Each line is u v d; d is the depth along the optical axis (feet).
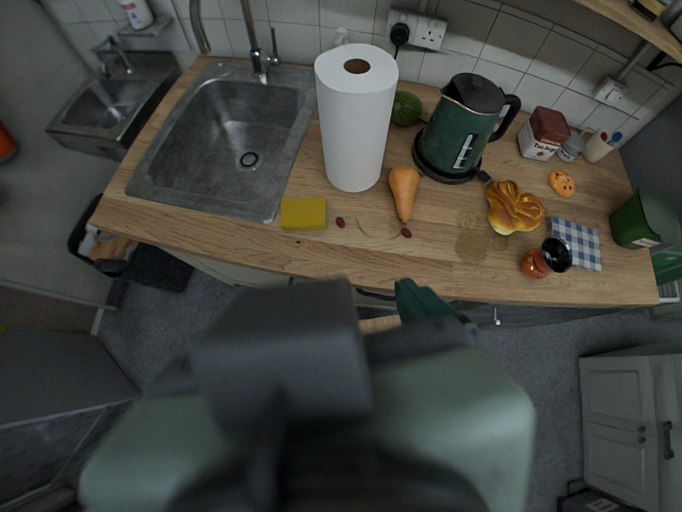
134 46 2.106
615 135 2.514
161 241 1.512
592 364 4.255
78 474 1.971
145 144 1.780
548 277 1.994
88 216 2.561
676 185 2.243
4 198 1.501
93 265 2.290
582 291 1.998
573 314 2.572
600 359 4.105
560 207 2.333
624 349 4.830
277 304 0.178
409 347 0.234
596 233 2.215
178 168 2.074
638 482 2.568
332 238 1.804
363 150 1.577
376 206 1.975
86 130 1.804
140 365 3.083
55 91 1.901
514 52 2.230
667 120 2.388
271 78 2.337
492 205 2.098
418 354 0.224
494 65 2.384
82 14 1.636
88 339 2.764
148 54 2.203
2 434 0.938
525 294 1.896
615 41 1.944
